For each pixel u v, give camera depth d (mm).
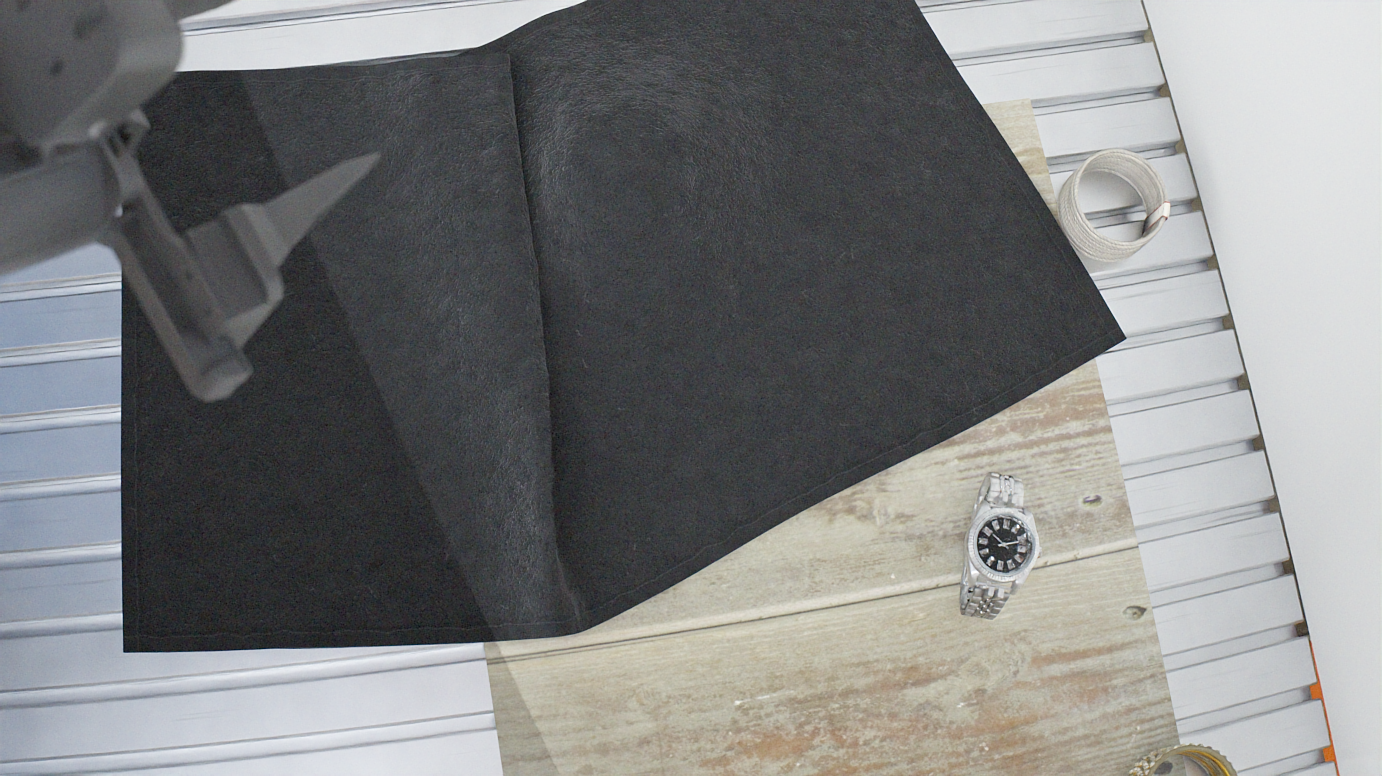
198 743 877
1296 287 931
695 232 991
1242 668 919
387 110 1026
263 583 912
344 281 987
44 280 980
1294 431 941
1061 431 975
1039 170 1043
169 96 1028
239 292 510
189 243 514
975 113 1052
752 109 1039
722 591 928
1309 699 924
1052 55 1076
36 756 868
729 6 1073
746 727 897
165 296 525
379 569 920
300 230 545
